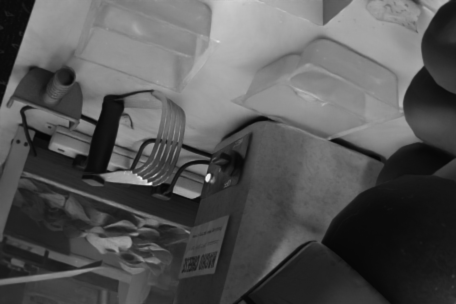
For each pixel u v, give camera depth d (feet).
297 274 0.288
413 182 0.299
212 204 3.424
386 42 2.422
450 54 0.503
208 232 3.335
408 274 0.272
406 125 3.010
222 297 3.007
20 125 4.418
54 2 2.740
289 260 0.302
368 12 2.276
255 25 2.542
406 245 0.276
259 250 3.074
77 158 4.215
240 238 3.080
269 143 3.200
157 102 3.422
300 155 3.220
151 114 3.652
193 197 4.497
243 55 2.786
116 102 3.506
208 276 3.140
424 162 0.597
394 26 2.313
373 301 0.269
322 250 0.292
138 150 4.282
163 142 3.240
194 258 3.395
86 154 4.208
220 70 2.964
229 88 3.112
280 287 0.288
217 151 3.632
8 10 11.194
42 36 3.070
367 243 0.284
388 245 0.279
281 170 3.178
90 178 3.383
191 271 3.371
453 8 0.508
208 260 3.204
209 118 3.505
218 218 3.272
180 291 3.427
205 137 3.775
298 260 0.296
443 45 0.506
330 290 0.275
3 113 4.272
